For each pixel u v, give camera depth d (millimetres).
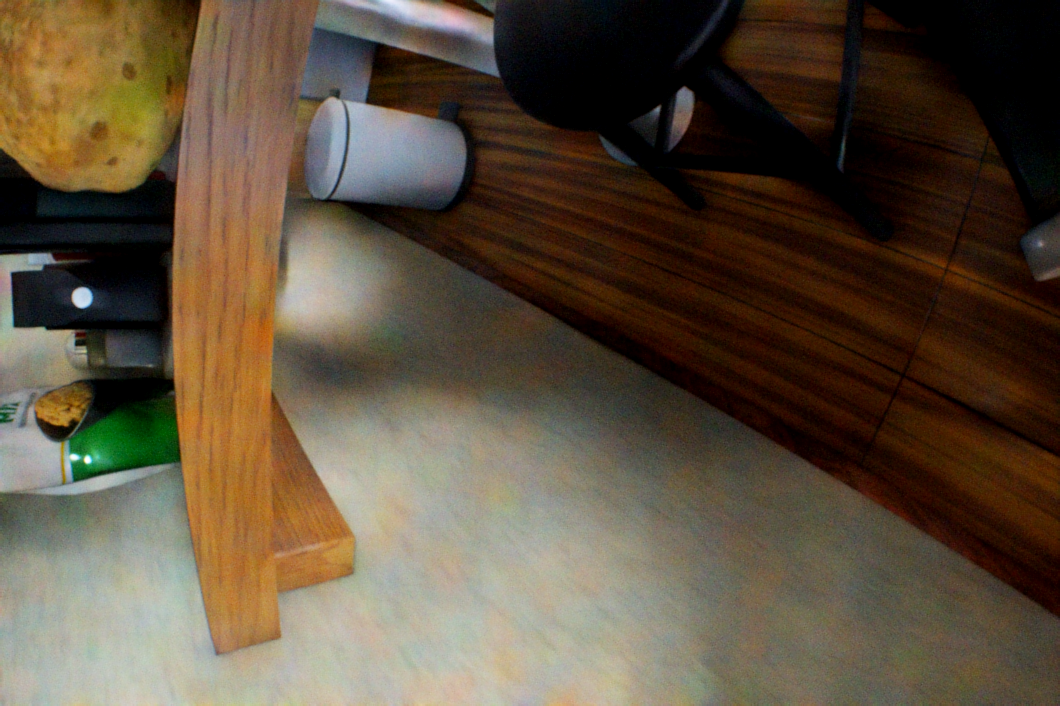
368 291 885
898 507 562
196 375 175
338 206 1723
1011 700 290
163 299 338
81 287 290
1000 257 494
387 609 300
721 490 533
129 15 138
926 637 358
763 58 696
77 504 286
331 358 607
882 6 476
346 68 1580
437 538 373
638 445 587
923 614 387
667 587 377
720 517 483
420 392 583
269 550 228
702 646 325
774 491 555
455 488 436
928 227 559
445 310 882
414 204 1292
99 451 224
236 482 203
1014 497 494
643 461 555
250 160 156
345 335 682
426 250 1315
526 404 619
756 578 405
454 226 1364
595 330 952
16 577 217
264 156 158
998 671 321
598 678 286
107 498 303
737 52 727
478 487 445
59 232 204
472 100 1269
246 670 231
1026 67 318
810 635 348
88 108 142
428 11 549
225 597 222
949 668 324
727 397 786
